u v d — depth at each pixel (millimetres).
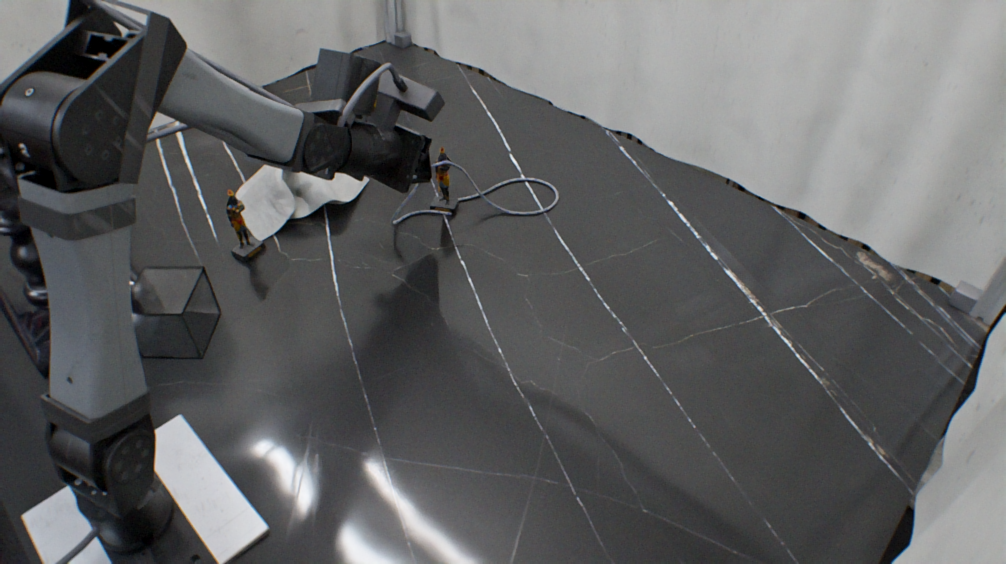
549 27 1129
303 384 714
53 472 620
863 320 794
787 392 710
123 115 408
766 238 915
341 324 782
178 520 569
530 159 1061
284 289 827
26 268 712
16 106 379
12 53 904
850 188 879
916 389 712
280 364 734
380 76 759
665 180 1021
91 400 458
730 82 942
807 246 903
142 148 428
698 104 991
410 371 730
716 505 609
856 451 652
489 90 1246
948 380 721
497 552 574
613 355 750
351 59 662
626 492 620
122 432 491
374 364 737
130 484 502
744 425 678
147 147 1089
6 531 1408
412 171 772
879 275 858
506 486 624
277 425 672
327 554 570
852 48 793
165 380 713
